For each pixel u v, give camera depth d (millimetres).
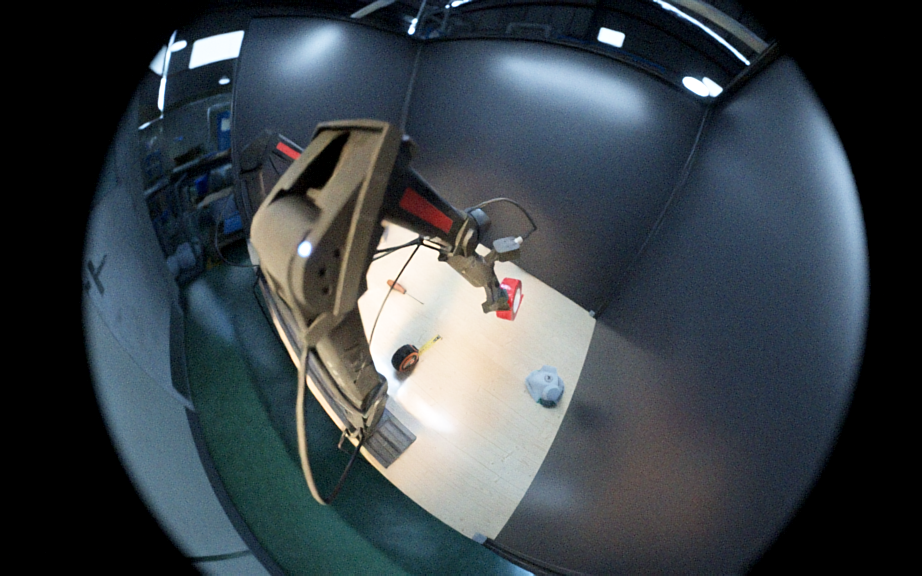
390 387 448
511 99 648
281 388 901
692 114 324
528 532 205
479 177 884
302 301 100
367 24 399
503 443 414
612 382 375
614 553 76
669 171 472
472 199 952
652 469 133
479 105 723
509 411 478
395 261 780
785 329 55
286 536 326
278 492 488
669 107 364
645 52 3036
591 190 664
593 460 245
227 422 577
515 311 567
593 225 714
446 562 504
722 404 101
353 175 100
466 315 678
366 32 437
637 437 196
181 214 683
